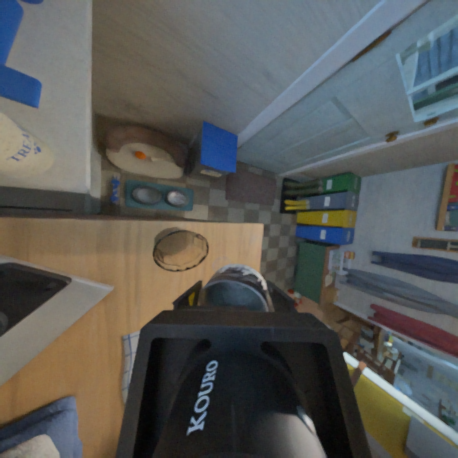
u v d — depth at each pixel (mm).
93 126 765
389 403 1372
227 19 397
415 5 350
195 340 74
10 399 175
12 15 196
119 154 847
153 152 948
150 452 57
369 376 1594
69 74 244
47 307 176
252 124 814
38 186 238
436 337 1156
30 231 170
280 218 1826
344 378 56
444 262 1190
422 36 416
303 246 1948
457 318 1111
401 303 1341
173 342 74
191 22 407
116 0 371
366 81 554
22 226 167
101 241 207
